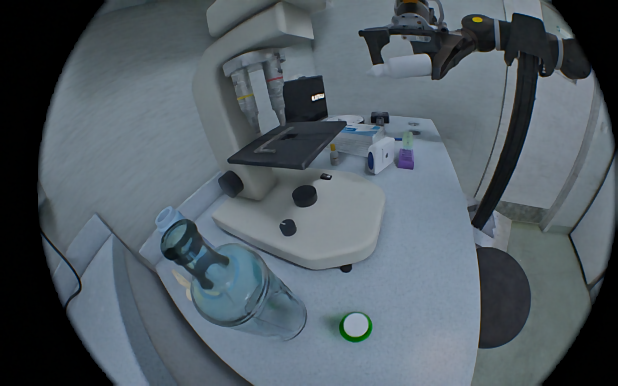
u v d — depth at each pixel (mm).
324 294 208
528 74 155
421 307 166
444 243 234
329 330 166
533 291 409
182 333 132
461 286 169
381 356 127
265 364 127
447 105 691
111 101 121
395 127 682
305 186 306
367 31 189
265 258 267
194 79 180
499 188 378
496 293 248
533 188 656
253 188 296
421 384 83
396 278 209
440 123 768
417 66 157
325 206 281
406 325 153
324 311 188
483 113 606
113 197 167
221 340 147
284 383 107
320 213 269
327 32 681
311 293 211
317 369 124
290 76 652
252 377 109
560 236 508
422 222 279
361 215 253
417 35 166
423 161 439
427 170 402
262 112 580
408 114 823
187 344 115
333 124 246
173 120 289
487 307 233
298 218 267
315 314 186
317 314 185
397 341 139
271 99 224
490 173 754
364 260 243
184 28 206
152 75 194
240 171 273
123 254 150
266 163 177
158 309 133
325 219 258
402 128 665
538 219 714
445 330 130
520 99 217
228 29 118
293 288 220
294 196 287
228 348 139
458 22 385
